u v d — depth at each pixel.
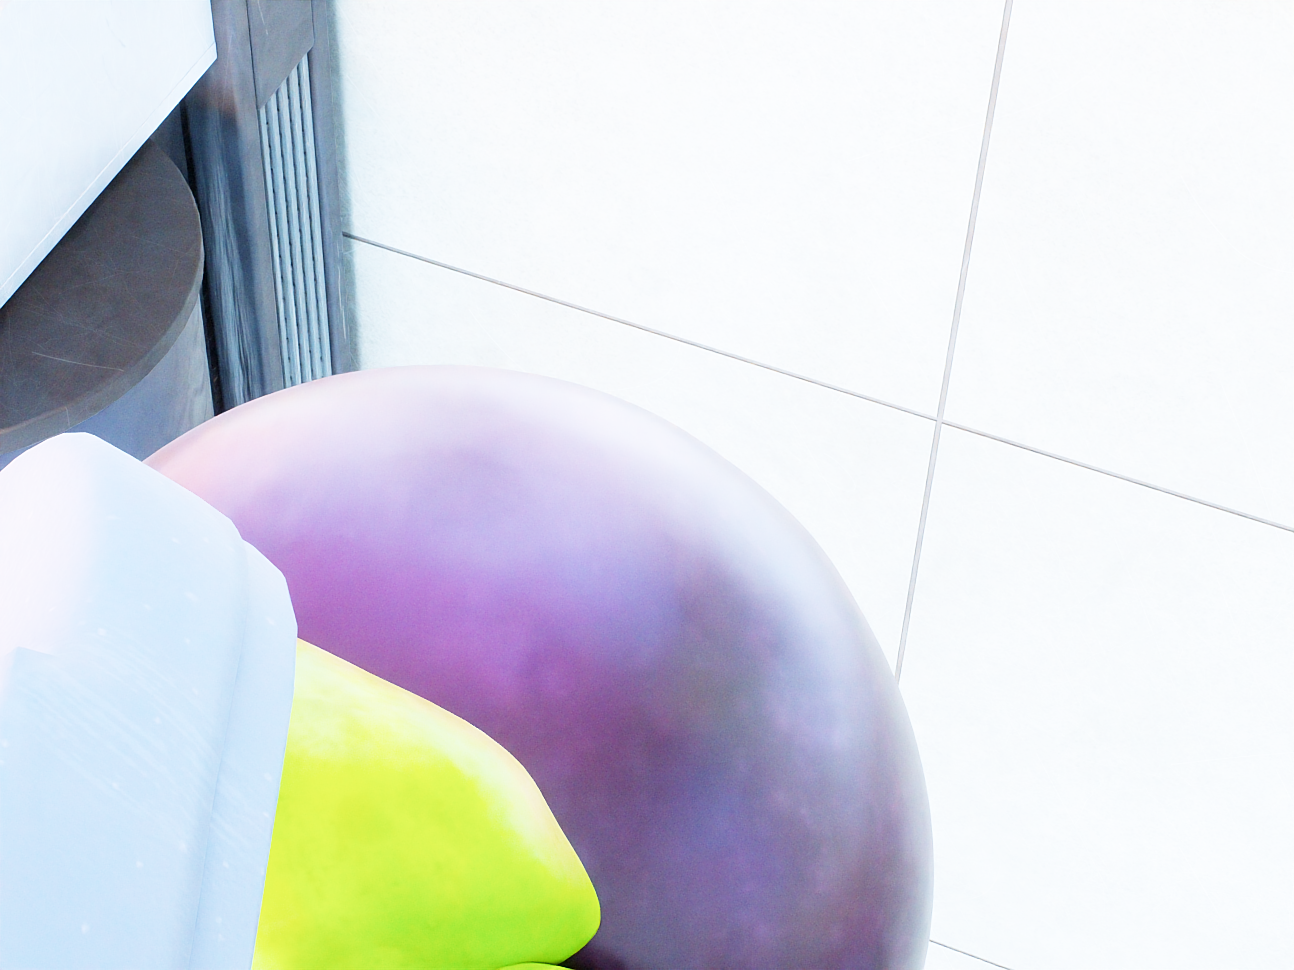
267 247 1.755
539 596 0.142
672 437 0.156
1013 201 1.662
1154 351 1.701
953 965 2.250
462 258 1.892
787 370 1.841
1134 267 1.661
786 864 0.143
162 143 1.661
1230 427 1.720
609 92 1.730
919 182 1.681
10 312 1.476
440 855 0.127
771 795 0.143
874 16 1.606
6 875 0.094
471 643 0.140
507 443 0.148
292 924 0.126
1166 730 1.943
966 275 1.719
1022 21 1.568
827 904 0.145
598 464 0.149
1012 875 2.134
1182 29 1.529
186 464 0.151
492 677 0.139
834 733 0.148
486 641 0.140
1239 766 1.939
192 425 1.564
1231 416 1.713
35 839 0.096
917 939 0.155
